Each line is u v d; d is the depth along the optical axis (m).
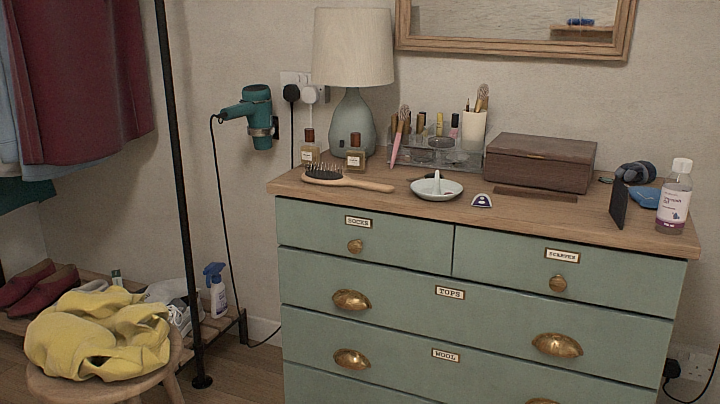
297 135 1.786
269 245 1.972
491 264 1.200
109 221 2.239
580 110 1.446
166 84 1.539
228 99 1.840
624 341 1.145
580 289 1.144
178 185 1.641
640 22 1.333
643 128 1.404
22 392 1.848
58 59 1.537
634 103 1.393
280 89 1.756
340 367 1.453
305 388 1.524
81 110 1.633
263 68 1.754
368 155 1.537
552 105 1.467
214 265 1.911
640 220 1.139
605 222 1.128
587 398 1.217
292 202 1.343
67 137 1.596
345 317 1.412
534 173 1.298
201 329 1.908
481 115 1.380
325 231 1.334
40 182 2.143
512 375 1.269
